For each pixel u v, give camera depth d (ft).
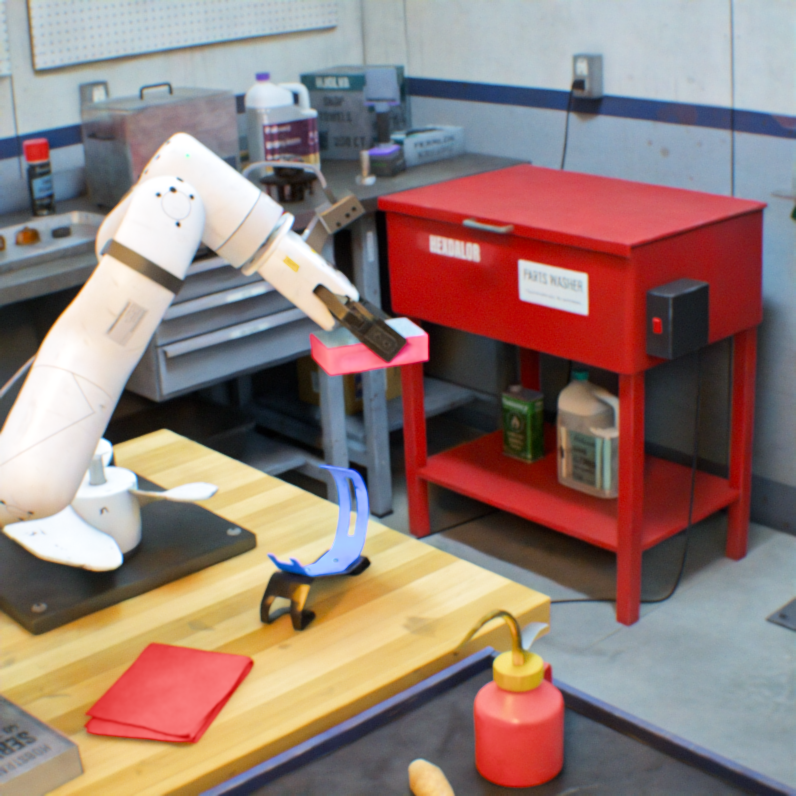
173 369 10.508
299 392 13.554
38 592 4.815
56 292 11.420
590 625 10.414
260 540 5.297
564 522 10.677
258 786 3.883
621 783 3.810
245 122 13.316
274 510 5.554
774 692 9.320
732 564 11.193
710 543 11.585
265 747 3.990
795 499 11.483
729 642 10.017
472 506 12.598
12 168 11.747
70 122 12.028
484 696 3.848
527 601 4.723
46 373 3.955
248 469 5.972
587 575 11.190
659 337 9.490
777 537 11.599
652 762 3.895
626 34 11.495
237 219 4.364
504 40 12.587
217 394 13.854
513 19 12.426
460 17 12.929
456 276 10.659
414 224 10.863
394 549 5.164
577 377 11.075
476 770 3.922
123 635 4.633
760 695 9.300
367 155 11.755
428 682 4.302
